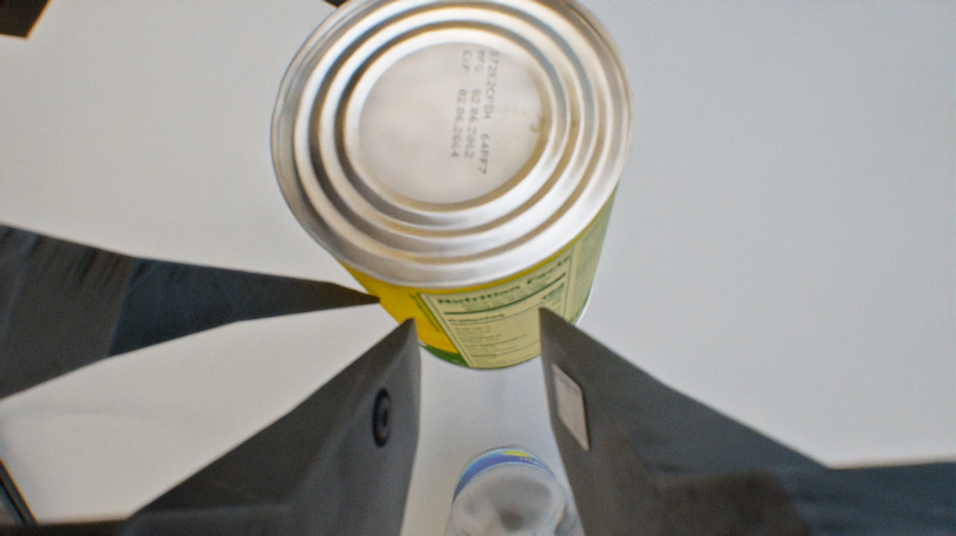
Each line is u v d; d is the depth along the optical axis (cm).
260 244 46.6
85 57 49.3
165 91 48.8
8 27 10.6
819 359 44.7
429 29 13.6
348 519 7.3
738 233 46.3
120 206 47.2
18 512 42.7
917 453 43.5
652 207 46.7
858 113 47.8
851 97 48.0
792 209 46.5
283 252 46.5
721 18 49.2
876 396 44.2
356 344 45.2
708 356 44.8
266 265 46.3
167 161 47.8
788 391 44.3
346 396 8.2
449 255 11.9
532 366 44.8
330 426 7.4
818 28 49.0
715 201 46.7
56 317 7.9
